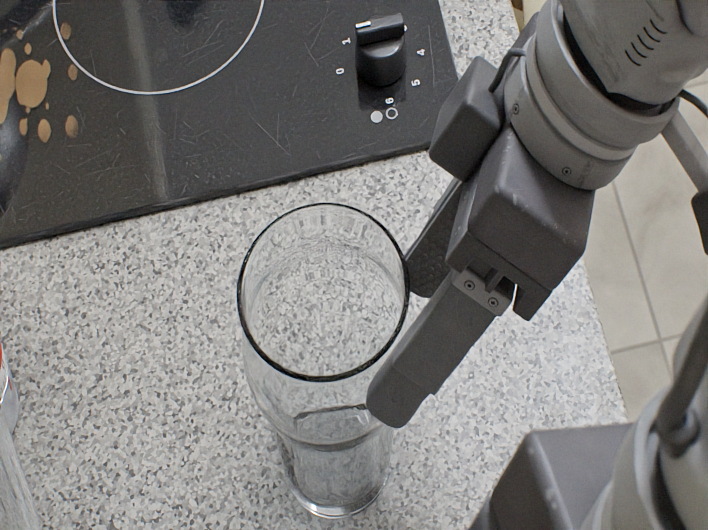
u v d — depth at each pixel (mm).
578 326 1013
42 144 1085
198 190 1064
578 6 711
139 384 1006
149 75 1109
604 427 502
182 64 1112
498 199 728
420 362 806
